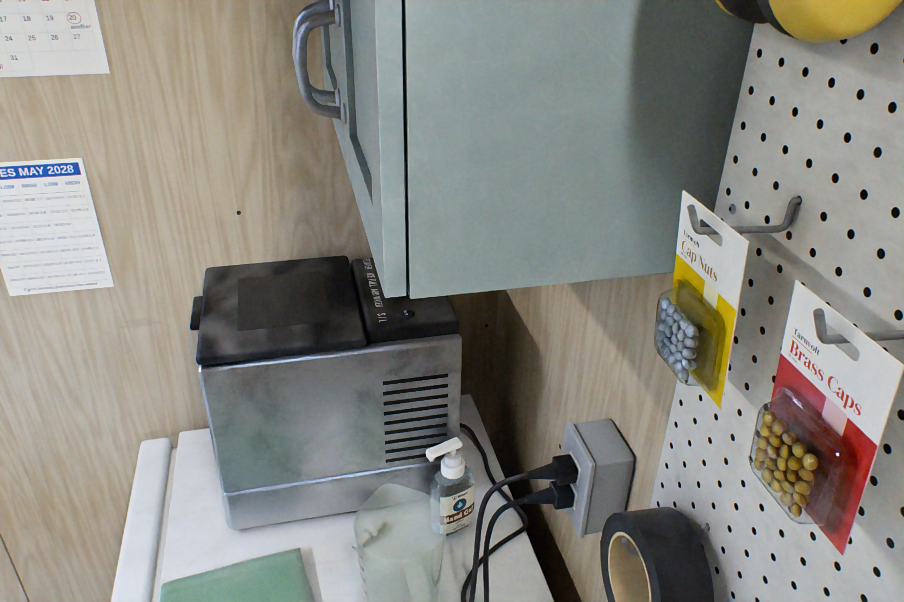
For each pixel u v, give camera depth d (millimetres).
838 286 458
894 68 399
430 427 1056
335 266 1118
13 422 1241
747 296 551
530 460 1238
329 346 949
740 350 567
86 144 1043
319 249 1207
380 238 573
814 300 390
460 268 587
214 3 989
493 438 1477
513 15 496
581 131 551
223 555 1049
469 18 491
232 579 994
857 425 374
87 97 1012
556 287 1027
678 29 528
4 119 1003
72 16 958
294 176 1135
